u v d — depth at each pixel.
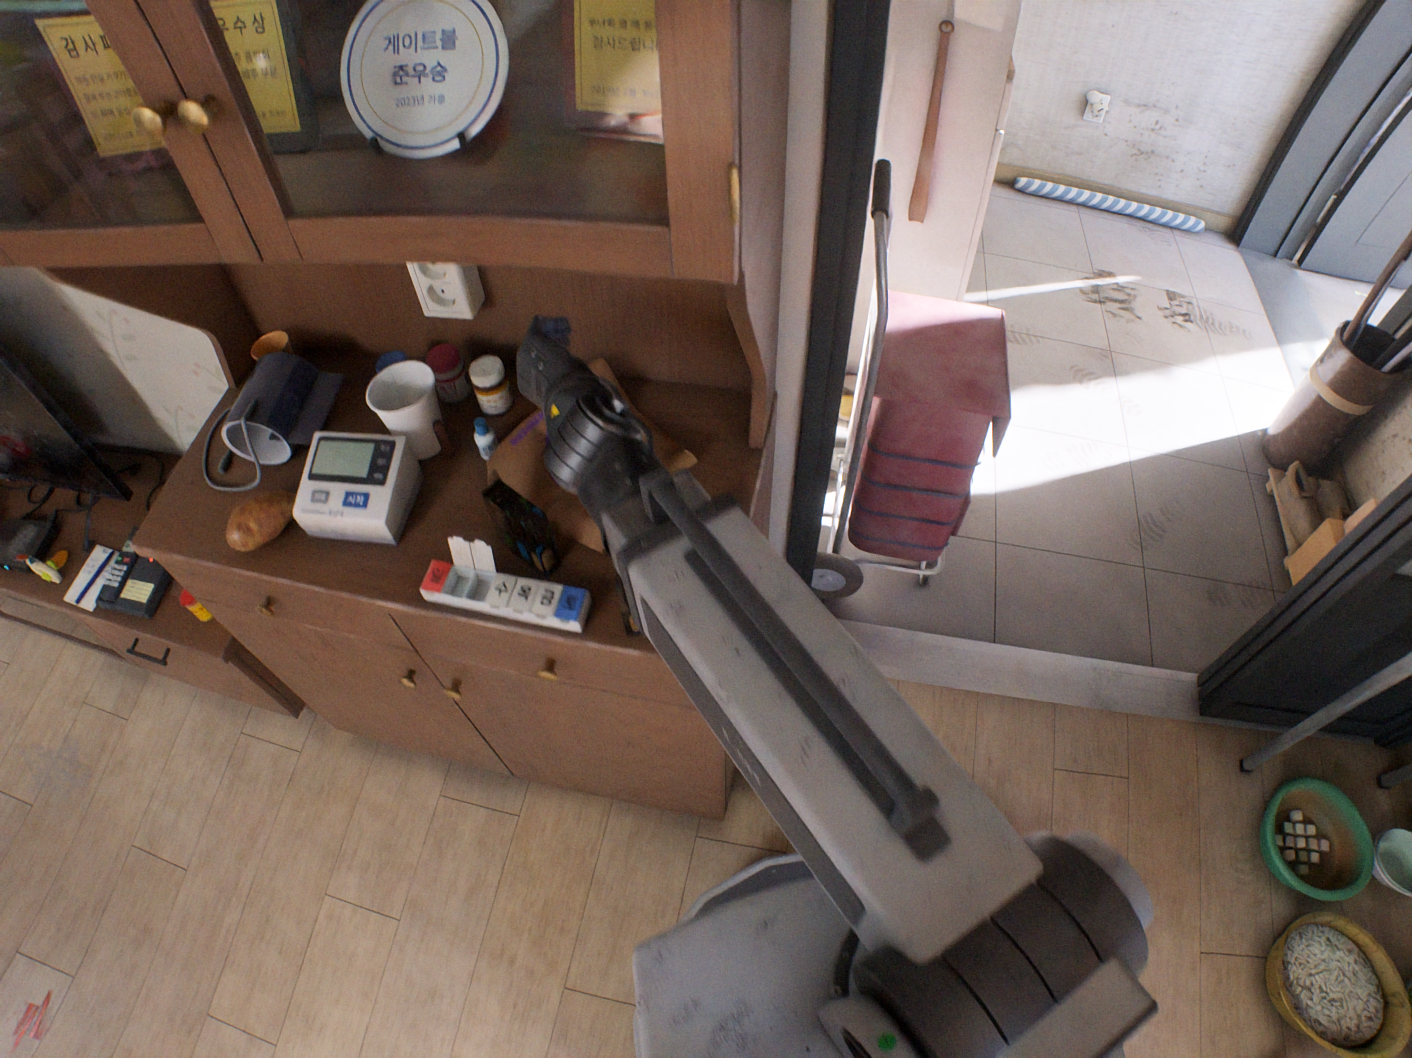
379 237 0.567
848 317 0.912
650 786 1.345
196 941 1.396
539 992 1.360
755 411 0.945
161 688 1.728
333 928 1.424
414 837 1.531
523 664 0.983
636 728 1.095
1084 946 0.352
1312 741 1.517
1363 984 1.179
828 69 0.661
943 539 1.596
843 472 1.947
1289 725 1.527
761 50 0.486
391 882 1.479
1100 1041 0.327
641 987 0.517
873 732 0.421
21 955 1.366
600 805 1.562
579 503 0.918
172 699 1.711
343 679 1.244
